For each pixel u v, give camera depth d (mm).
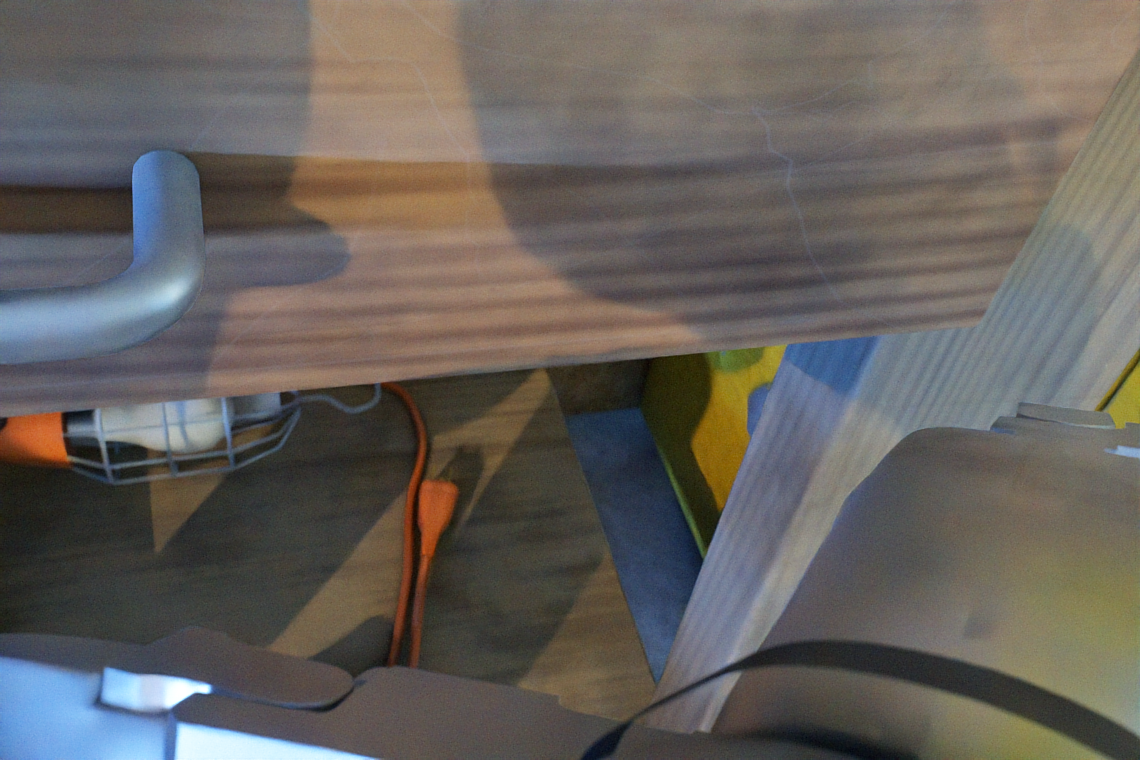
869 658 83
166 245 162
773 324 246
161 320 157
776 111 203
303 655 735
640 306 231
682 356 1072
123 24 162
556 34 180
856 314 251
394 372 227
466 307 219
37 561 763
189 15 164
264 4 165
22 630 726
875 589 100
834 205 224
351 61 175
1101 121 254
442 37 176
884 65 202
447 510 806
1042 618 94
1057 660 90
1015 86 214
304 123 180
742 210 219
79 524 787
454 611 772
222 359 212
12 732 122
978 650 92
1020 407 195
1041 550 101
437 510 803
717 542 407
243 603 757
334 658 736
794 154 212
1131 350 323
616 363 1174
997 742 84
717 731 92
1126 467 125
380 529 814
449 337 223
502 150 194
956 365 308
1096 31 210
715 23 187
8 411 209
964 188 231
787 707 90
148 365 209
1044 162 231
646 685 751
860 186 222
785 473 349
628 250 219
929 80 208
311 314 210
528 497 852
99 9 160
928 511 110
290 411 850
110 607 744
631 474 1171
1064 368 322
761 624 391
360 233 199
